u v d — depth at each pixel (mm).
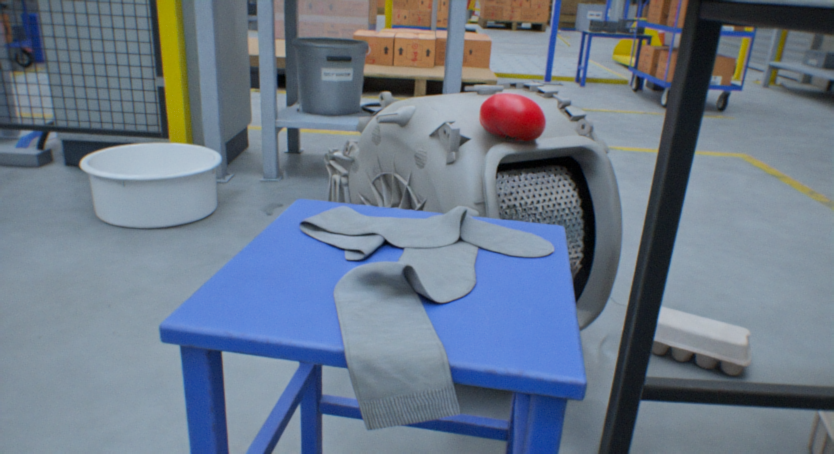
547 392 452
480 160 1020
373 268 538
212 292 538
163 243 1778
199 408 521
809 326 1522
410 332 487
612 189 1100
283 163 2596
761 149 3313
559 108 1169
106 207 1857
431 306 536
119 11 2201
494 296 559
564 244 682
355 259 611
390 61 4556
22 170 2324
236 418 1098
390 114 1093
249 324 492
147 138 2363
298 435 1066
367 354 462
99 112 2231
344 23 6029
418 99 1138
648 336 879
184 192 1876
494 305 543
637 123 3803
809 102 4980
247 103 2718
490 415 1143
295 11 2549
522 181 1067
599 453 987
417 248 644
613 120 3852
